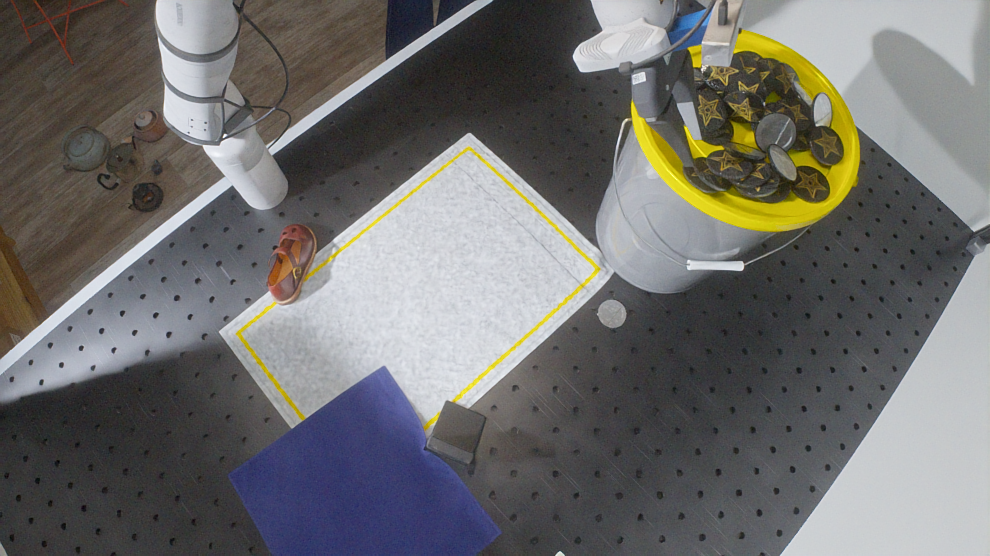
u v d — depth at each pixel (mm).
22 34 2341
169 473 859
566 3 1243
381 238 1015
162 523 830
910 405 855
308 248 974
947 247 1047
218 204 1037
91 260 1937
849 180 647
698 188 626
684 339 965
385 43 2319
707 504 866
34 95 2208
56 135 2133
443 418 891
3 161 2085
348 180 1062
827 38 1065
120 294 967
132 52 2294
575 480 877
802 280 1018
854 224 1058
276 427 894
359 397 910
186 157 2103
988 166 950
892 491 722
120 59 2280
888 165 1124
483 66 1169
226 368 926
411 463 876
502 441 897
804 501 867
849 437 906
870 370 951
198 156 2105
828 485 877
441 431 880
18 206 2011
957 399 750
